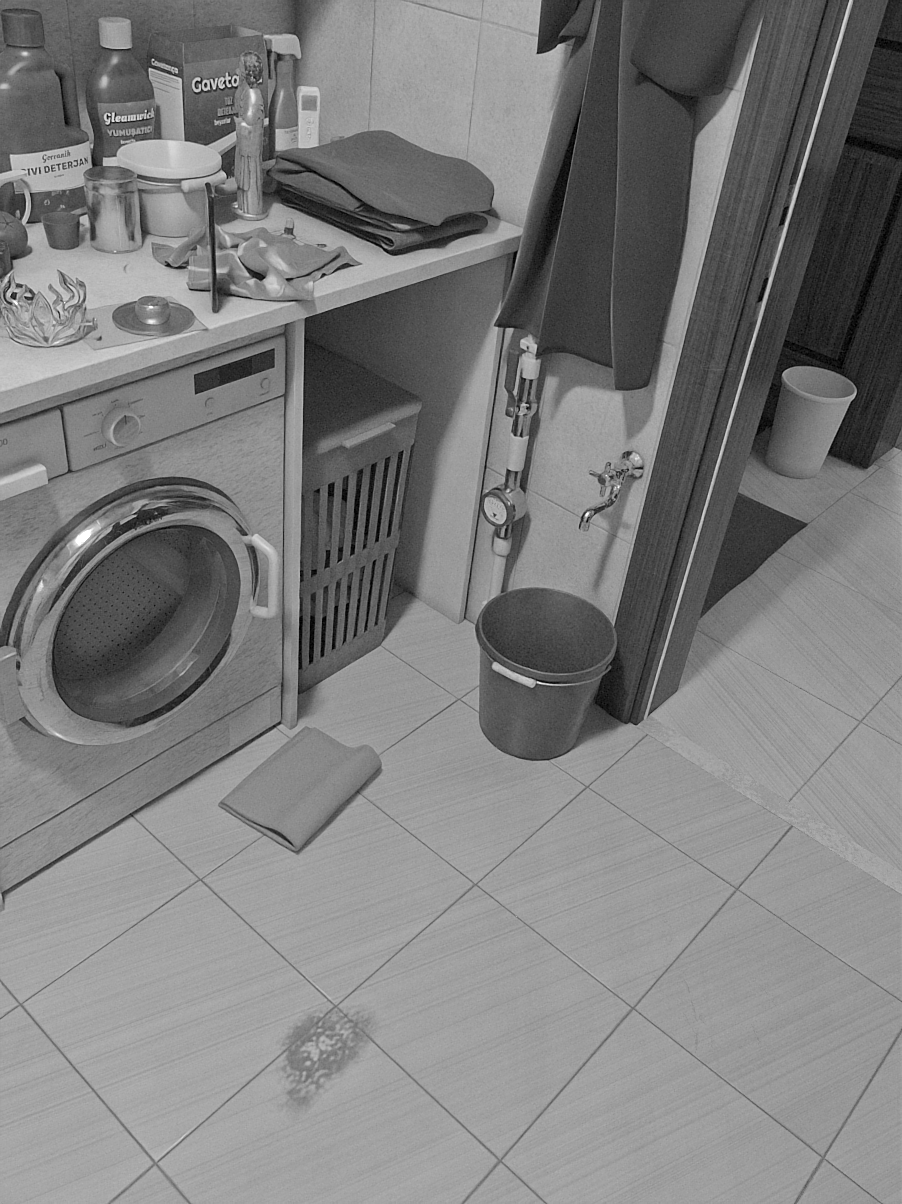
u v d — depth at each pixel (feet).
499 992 5.644
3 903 5.772
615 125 5.421
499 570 7.375
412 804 6.608
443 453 7.403
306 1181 4.802
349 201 5.682
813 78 4.915
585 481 6.784
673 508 6.355
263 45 6.116
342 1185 4.804
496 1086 5.237
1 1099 4.952
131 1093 5.034
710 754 7.208
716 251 5.539
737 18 4.842
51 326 4.434
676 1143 5.102
